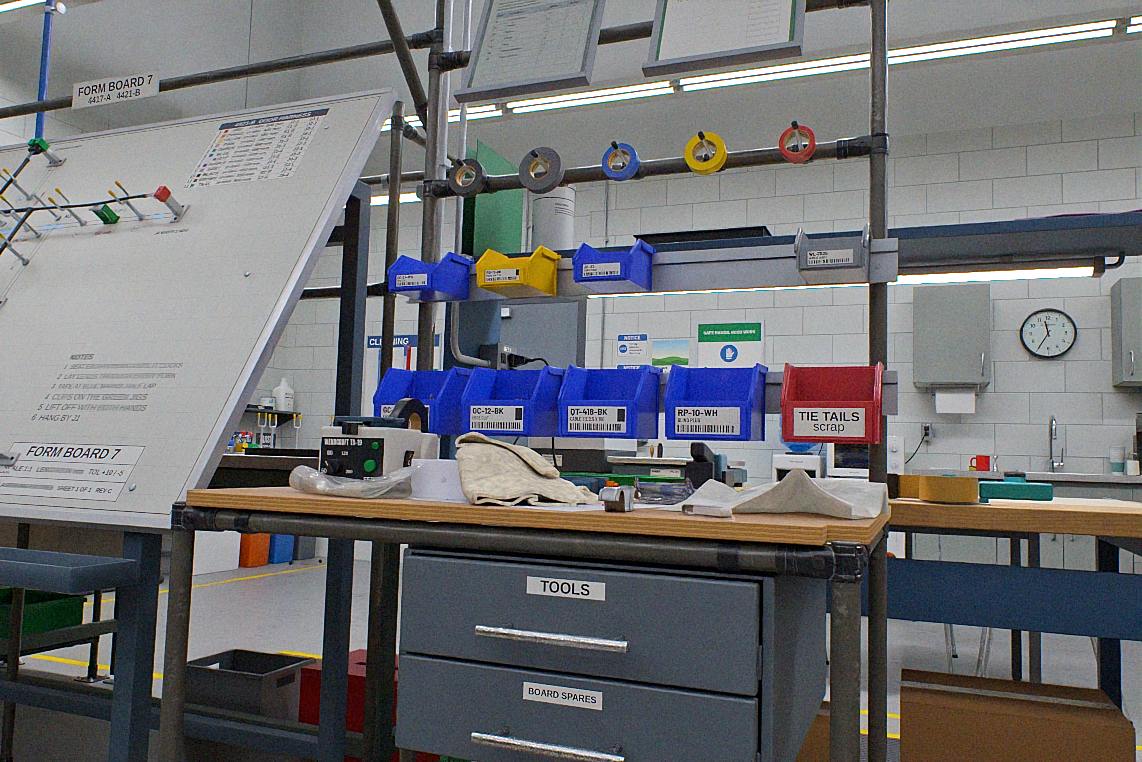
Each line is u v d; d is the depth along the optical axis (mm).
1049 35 4917
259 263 1618
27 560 1383
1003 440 5723
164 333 1585
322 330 7832
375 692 2007
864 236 1306
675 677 895
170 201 1772
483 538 993
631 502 1019
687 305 6595
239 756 2646
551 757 937
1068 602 1664
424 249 1738
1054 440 5614
